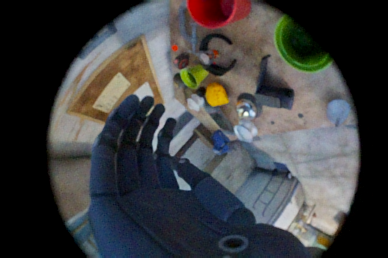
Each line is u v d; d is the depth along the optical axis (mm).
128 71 244
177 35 211
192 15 78
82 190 171
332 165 613
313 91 110
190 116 2026
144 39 169
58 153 110
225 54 209
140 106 68
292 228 1779
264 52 134
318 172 922
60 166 110
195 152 3121
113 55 135
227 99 364
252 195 2338
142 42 177
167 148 103
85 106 167
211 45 202
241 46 157
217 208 50
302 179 1410
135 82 327
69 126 135
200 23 93
